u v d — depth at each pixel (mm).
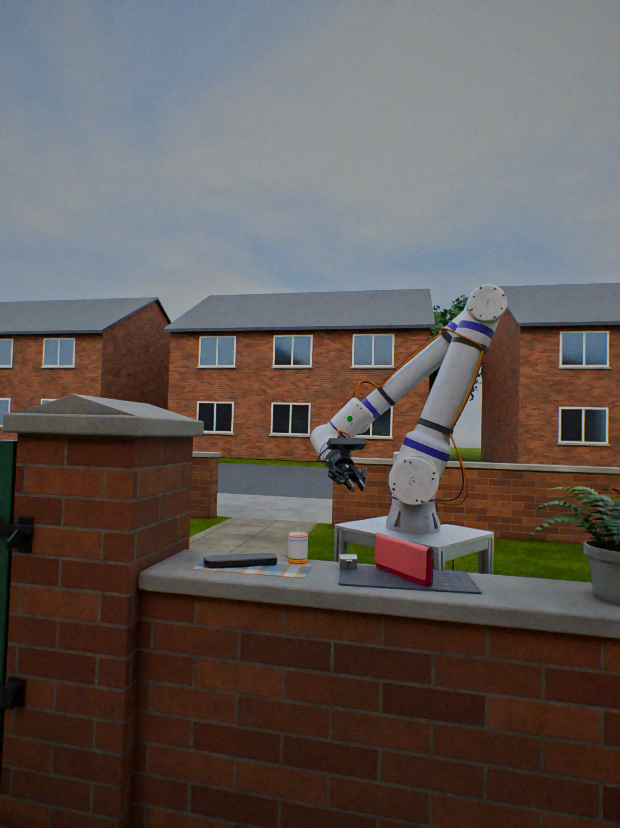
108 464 1162
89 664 1153
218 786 1136
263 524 5191
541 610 996
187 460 1437
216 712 1143
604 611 996
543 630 992
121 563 1146
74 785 1150
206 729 1147
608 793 974
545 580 1206
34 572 1192
